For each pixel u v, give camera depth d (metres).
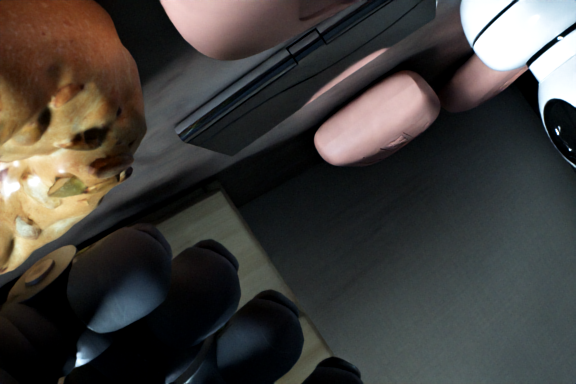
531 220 0.574
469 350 0.499
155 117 0.197
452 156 0.557
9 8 0.083
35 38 0.085
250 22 0.102
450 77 0.446
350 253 0.482
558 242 0.581
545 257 0.567
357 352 0.458
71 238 0.257
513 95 0.620
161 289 0.099
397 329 0.478
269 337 0.126
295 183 0.481
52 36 0.088
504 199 0.568
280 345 0.126
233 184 0.361
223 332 0.129
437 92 0.510
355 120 0.330
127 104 0.113
